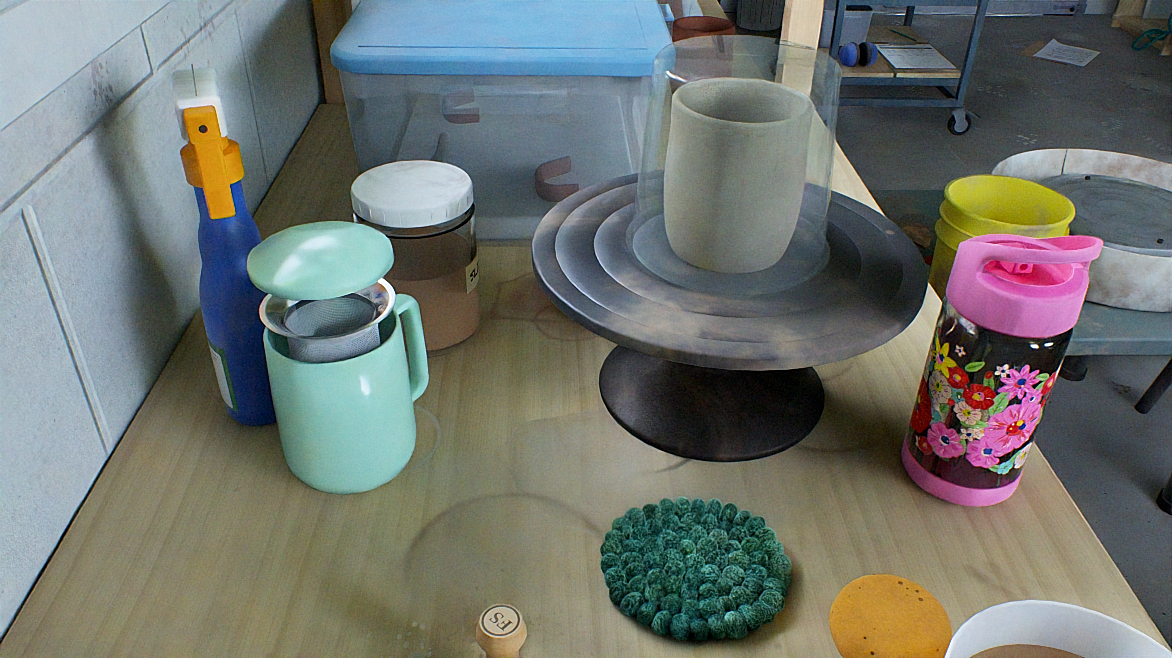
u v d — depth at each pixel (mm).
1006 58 4132
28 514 505
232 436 611
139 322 641
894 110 3557
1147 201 1694
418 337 593
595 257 584
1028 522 559
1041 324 491
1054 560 534
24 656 468
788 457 604
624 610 490
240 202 565
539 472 588
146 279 653
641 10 847
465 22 800
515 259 816
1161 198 1706
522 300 759
